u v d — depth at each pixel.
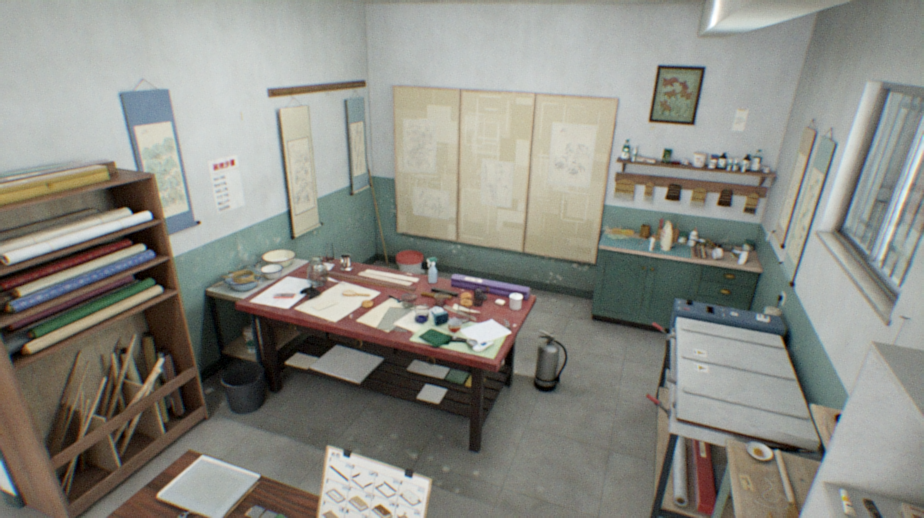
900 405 1.253
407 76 5.446
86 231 2.690
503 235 5.675
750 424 2.484
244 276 4.092
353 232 5.856
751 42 4.270
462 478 3.250
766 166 4.567
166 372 3.423
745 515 2.071
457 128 5.404
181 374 3.404
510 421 3.759
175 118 3.477
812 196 3.333
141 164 3.284
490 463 3.374
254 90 4.101
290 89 4.465
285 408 3.821
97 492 2.964
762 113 4.429
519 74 5.030
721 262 4.504
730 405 2.614
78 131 2.911
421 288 3.965
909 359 1.165
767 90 4.354
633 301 4.933
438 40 5.188
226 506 2.019
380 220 6.249
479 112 5.256
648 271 4.764
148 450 3.248
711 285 4.606
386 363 4.397
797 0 1.322
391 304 3.705
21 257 2.418
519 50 4.946
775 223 4.222
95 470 3.150
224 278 3.946
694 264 4.591
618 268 4.864
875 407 1.276
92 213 2.954
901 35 2.472
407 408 3.861
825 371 2.672
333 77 5.037
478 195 5.604
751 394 2.704
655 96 4.658
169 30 3.331
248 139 4.127
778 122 4.412
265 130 4.288
